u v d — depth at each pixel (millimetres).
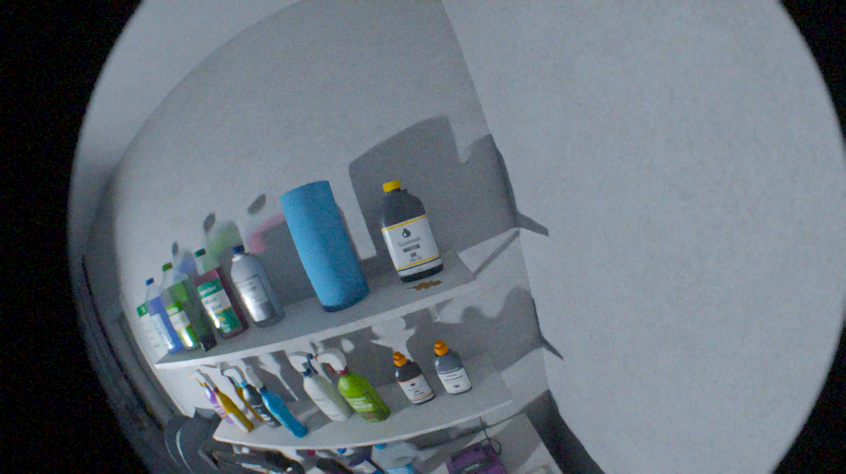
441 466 669
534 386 855
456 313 718
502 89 489
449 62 595
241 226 528
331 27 490
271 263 568
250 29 400
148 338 381
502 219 703
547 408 911
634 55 171
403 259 500
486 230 697
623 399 364
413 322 692
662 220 228
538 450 643
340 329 390
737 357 117
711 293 166
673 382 226
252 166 513
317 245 431
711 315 166
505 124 548
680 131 164
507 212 703
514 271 739
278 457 433
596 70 236
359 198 606
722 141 118
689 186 176
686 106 143
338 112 553
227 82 427
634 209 271
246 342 382
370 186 607
